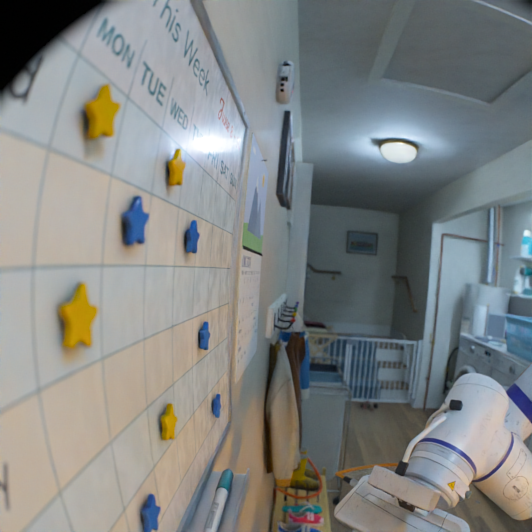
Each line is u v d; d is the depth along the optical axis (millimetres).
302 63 1347
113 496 169
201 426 373
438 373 4154
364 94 1650
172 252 253
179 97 202
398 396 4237
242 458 751
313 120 2094
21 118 69
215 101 285
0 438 83
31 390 104
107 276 161
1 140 64
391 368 4169
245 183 562
